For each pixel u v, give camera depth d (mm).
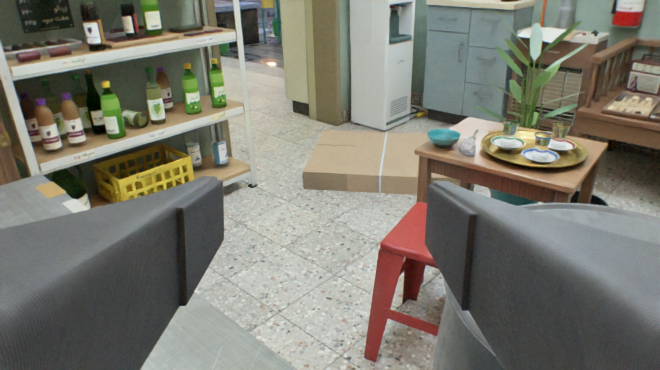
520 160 1478
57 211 506
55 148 1865
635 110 2309
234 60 5807
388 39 3090
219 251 2059
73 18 2035
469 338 617
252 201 2469
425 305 1714
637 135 2215
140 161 2449
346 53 3361
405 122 3549
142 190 2161
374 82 3260
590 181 1628
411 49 3300
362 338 1574
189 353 320
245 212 2365
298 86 3696
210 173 2504
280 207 2404
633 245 53
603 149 1550
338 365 1473
